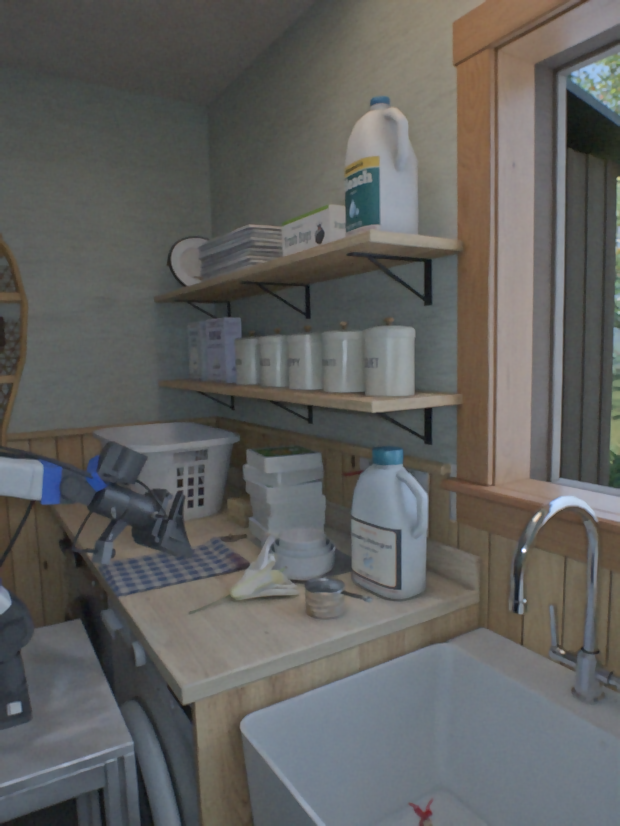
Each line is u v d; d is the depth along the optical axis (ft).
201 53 6.136
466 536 4.142
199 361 6.883
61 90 6.567
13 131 6.350
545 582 3.596
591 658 3.076
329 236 4.334
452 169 4.023
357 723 3.447
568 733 3.033
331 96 5.159
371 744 3.508
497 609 3.945
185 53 6.125
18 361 6.348
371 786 3.517
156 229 7.284
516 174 3.790
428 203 4.249
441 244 3.824
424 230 4.307
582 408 11.750
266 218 6.359
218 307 7.659
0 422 6.269
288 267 4.541
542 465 4.281
